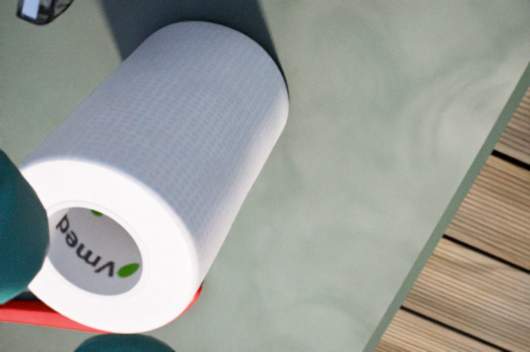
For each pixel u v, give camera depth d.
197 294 0.255
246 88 0.193
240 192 0.182
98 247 0.178
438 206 0.223
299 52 0.210
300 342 0.263
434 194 0.221
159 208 0.151
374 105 0.212
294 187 0.232
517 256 1.096
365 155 0.220
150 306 0.165
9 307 0.284
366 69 0.207
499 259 1.113
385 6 0.197
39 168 0.153
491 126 0.206
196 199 0.159
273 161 0.229
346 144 0.220
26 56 0.232
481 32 0.194
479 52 0.197
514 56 0.195
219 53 0.195
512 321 1.155
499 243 1.093
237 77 0.193
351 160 0.222
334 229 0.236
